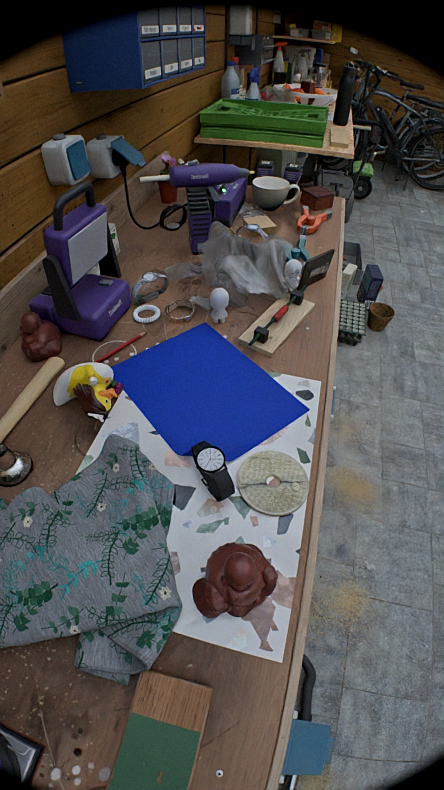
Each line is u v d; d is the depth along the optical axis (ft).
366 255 8.561
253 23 5.571
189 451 1.614
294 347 2.140
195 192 2.436
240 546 1.277
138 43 1.782
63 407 1.866
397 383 5.946
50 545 1.309
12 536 1.343
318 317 2.316
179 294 2.476
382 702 3.278
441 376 6.052
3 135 1.731
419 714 3.170
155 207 3.389
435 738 2.990
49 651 1.187
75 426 1.791
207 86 4.386
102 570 1.269
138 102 2.950
